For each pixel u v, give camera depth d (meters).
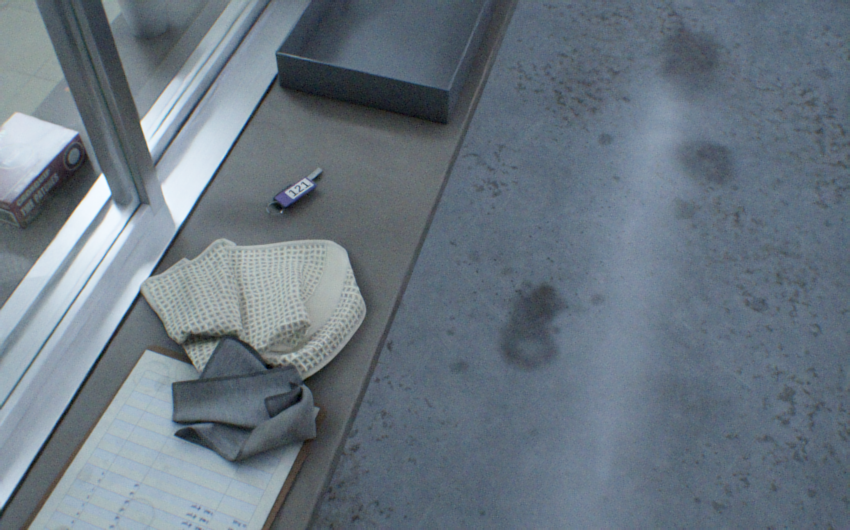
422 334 2.208
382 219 1.103
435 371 2.140
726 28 3.045
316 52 1.303
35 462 0.886
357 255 1.065
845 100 2.819
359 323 0.998
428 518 1.905
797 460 2.015
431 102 1.192
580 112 2.750
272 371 0.937
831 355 2.199
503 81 2.835
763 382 2.144
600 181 2.562
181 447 0.894
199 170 1.143
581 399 2.101
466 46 1.226
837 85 2.866
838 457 2.022
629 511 1.927
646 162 2.617
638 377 2.144
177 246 1.067
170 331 0.958
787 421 2.078
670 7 3.115
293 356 0.941
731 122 2.739
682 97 2.808
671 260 2.381
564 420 2.065
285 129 1.202
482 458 1.998
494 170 2.580
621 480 1.973
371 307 1.017
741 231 2.453
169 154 1.149
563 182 2.556
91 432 0.904
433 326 2.224
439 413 2.068
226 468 0.881
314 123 1.211
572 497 1.944
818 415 2.090
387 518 1.903
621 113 2.752
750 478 1.984
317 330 0.980
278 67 1.227
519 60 2.905
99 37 0.876
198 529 0.841
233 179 1.140
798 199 2.537
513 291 2.300
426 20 1.359
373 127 1.209
